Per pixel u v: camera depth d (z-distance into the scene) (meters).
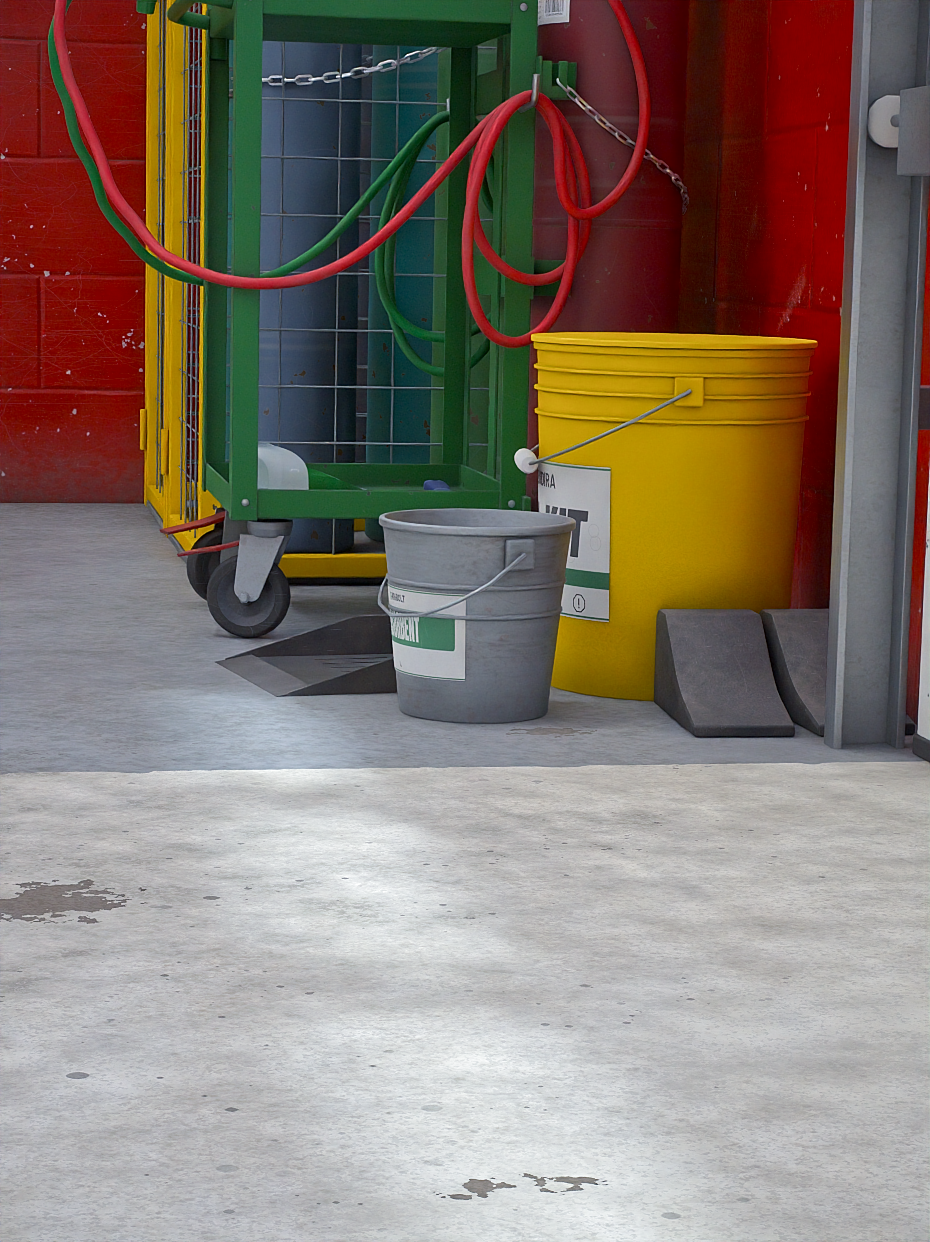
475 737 2.595
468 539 2.627
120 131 4.757
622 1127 1.446
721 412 2.777
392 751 2.513
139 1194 1.329
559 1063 1.558
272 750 2.505
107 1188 1.336
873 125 2.508
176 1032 1.602
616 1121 1.456
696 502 2.788
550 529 2.651
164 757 2.459
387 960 1.775
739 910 1.932
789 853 2.120
